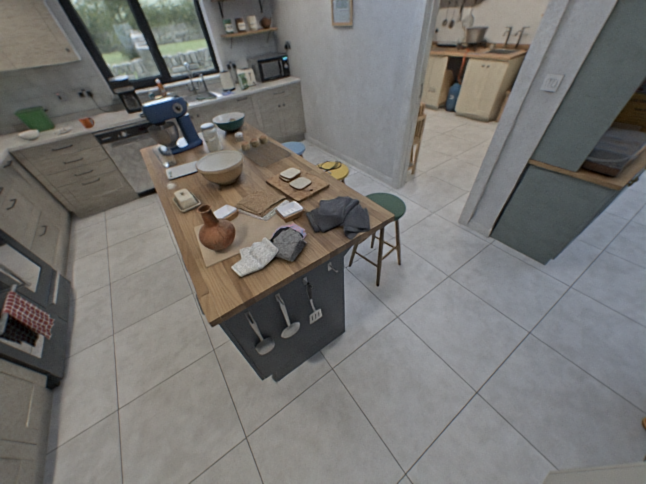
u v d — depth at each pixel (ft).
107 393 5.242
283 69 11.766
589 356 5.009
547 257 6.505
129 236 8.998
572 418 4.341
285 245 3.462
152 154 6.621
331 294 4.383
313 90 11.372
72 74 9.043
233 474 4.167
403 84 7.578
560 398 4.554
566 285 6.174
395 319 5.887
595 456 3.989
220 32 10.748
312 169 5.330
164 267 7.738
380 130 9.148
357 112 9.701
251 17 10.630
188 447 4.475
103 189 9.815
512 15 12.285
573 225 5.752
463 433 4.304
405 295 6.329
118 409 5.010
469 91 13.476
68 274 7.860
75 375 5.569
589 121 4.821
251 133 7.157
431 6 6.189
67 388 5.385
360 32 8.002
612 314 5.575
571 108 4.938
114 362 5.704
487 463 4.019
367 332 5.715
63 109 9.374
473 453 4.115
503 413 4.459
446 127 13.652
